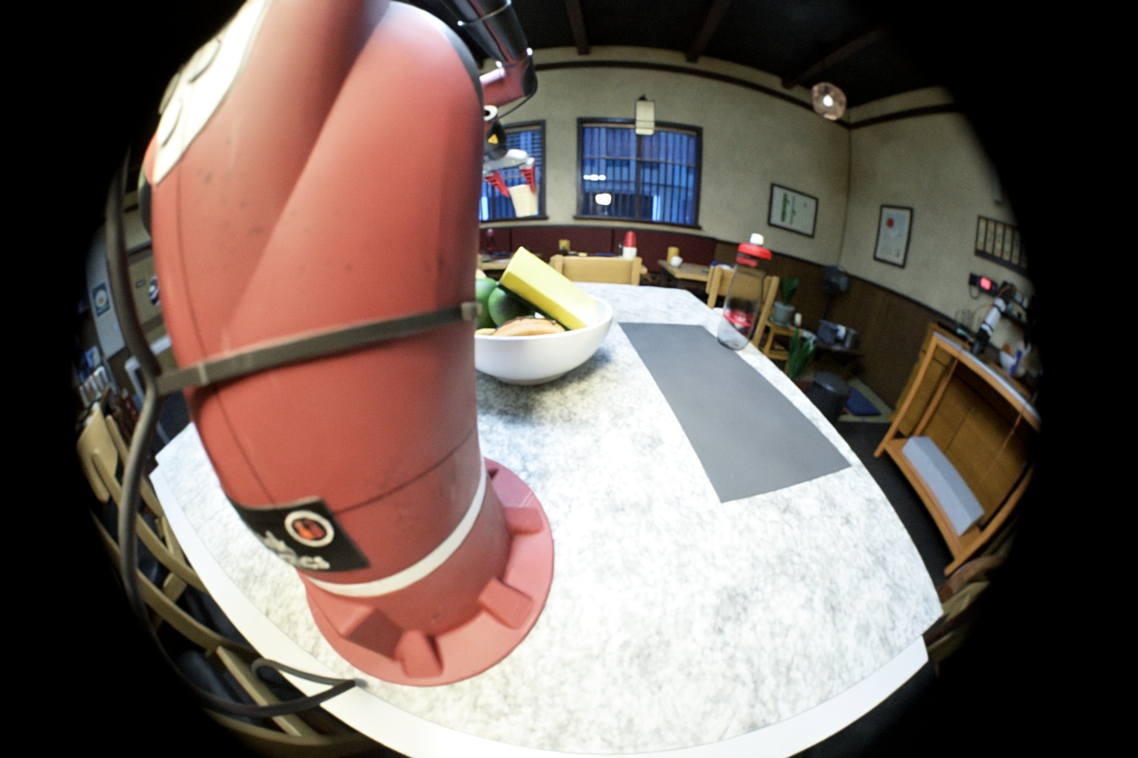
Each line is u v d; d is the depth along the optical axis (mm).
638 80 1620
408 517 81
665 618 132
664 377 401
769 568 147
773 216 1980
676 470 248
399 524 79
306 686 60
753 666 88
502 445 283
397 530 79
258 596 97
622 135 1986
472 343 108
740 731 52
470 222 90
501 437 294
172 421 1041
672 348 495
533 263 359
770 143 1623
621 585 157
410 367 74
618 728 73
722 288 1240
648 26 1084
